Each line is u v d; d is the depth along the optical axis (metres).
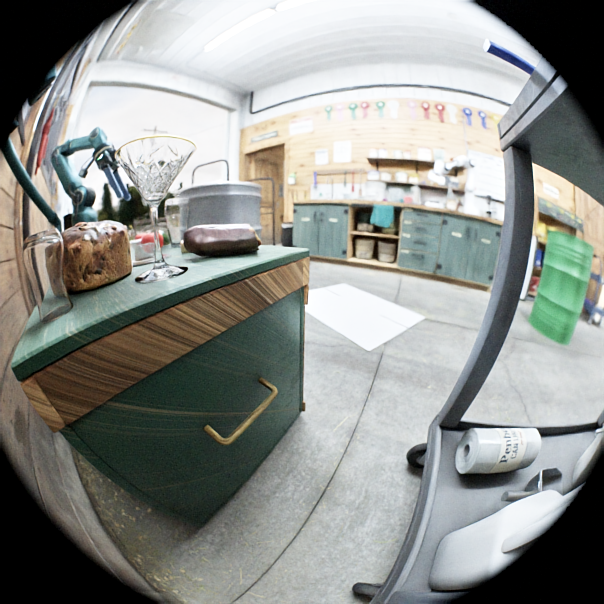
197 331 0.219
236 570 0.136
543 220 1.408
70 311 0.120
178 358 0.206
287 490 0.379
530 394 0.487
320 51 1.662
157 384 0.181
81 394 0.093
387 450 0.481
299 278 0.416
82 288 0.167
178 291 0.189
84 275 0.164
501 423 0.275
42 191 0.410
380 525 0.259
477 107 1.353
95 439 0.099
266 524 0.279
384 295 1.736
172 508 0.171
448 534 0.110
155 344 0.171
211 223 1.130
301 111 2.728
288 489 0.382
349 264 2.778
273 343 0.389
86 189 0.291
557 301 0.755
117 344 0.132
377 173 2.464
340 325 1.226
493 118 1.272
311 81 2.388
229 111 3.076
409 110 1.960
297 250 0.409
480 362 0.260
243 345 0.310
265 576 0.132
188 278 0.221
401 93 1.875
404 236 2.229
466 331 1.107
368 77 1.962
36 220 0.373
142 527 0.158
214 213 1.113
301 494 0.368
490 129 1.415
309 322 1.273
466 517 0.129
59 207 1.074
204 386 0.246
